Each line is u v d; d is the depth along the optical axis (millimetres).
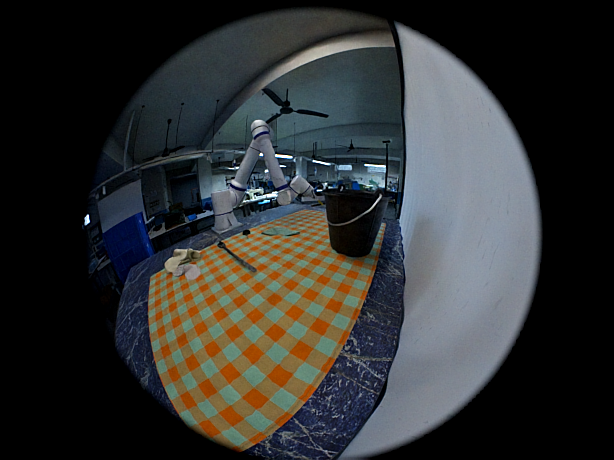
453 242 130
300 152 7533
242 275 431
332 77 1043
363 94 1415
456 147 97
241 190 938
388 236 743
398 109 1577
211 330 212
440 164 179
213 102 1117
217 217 799
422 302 184
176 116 841
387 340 210
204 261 485
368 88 1186
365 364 168
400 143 3752
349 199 425
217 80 602
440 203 192
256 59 473
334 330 257
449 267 126
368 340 221
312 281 421
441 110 91
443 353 52
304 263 514
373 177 8688
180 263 421
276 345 217
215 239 708
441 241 181
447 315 87
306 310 315
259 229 853
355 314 295
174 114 744
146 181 1951
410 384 63
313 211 1281
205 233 802
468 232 90
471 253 78
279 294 365
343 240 523
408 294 290
